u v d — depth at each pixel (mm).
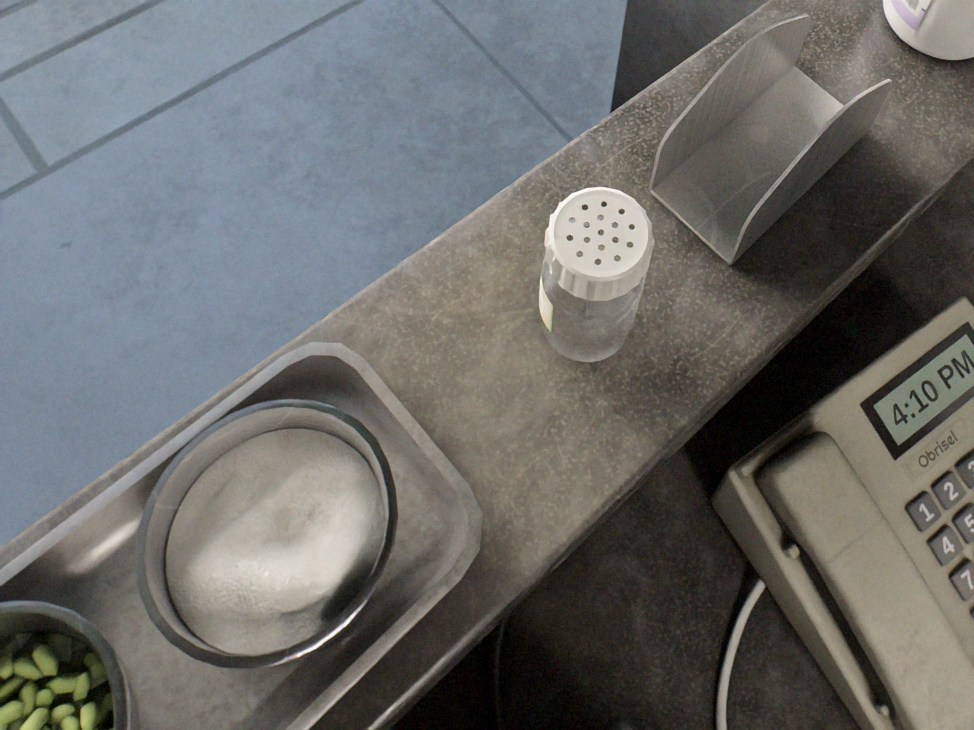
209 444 404
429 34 1966
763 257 529
